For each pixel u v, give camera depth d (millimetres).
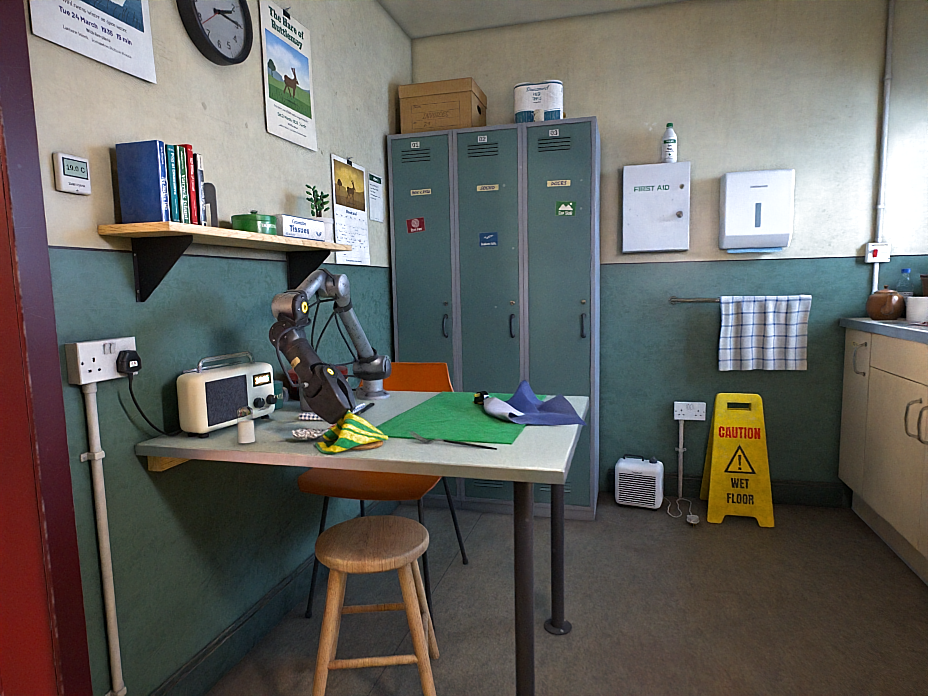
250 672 1676
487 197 2640
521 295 2651
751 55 2675
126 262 1342
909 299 2406
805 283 2724
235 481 1725
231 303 1700
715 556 2323
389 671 1668
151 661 1425
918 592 2028
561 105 2705
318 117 2165
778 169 2596
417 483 1864
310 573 2113
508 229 2632
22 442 1135
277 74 1898
